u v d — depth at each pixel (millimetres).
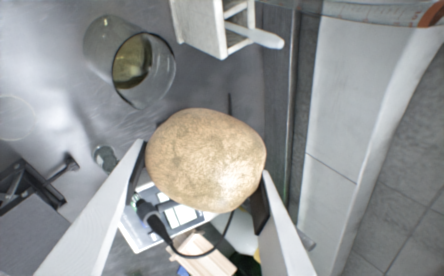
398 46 299
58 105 384
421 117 368
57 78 365
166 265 726
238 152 113
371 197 499
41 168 421
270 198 125
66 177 449
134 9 364
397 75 315
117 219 108
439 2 197
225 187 113
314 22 416
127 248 615
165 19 389
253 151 116
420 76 339
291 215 759
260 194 130
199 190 115
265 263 113
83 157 444
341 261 631
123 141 463
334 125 413
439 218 421
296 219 749
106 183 108
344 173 446
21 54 333
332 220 534
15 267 386
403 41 295
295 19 420
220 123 118
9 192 375
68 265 78
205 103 501
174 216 554
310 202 562
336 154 439
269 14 447
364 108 360
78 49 358
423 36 295
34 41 332
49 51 344
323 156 465
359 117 372
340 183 465
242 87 522
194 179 113
